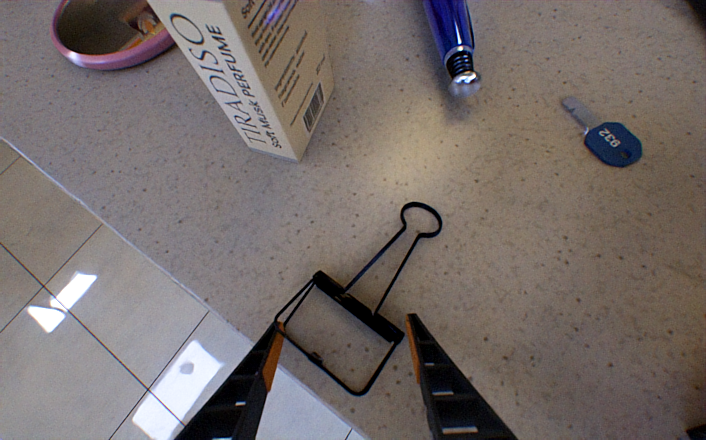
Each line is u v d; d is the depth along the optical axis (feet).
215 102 0.709
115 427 3.263
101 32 0.775
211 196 0.626
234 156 0.654
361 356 0.499
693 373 0.451
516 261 0.527
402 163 0.612
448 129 0.628
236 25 0.356
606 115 0.606
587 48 0.665
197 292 0.560
